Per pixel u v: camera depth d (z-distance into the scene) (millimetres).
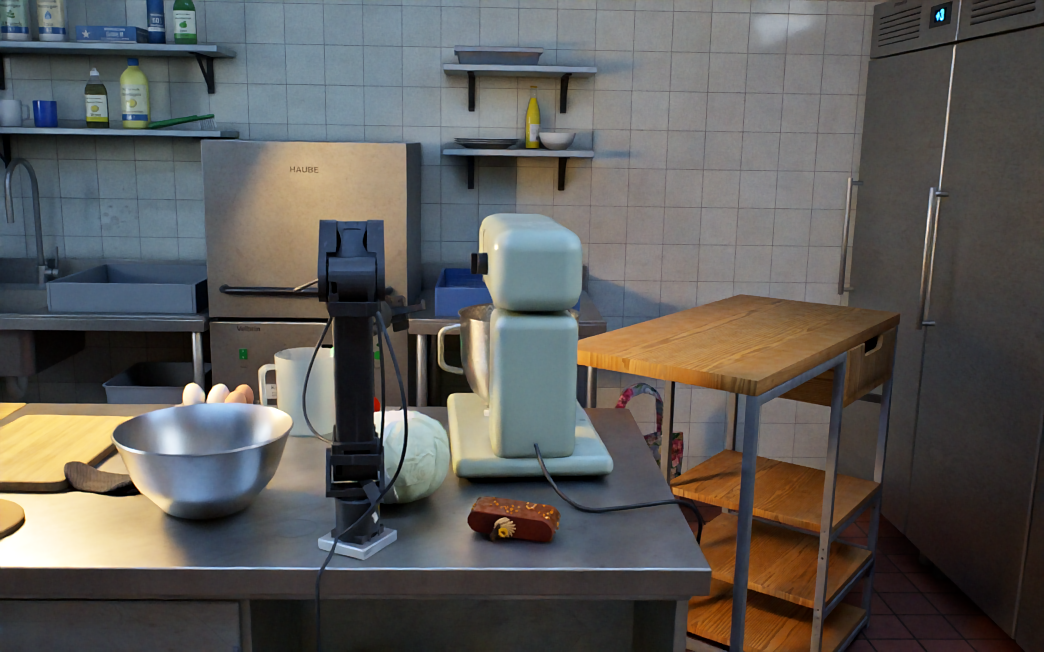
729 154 3804
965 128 2928
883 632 2916
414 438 1437
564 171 3697
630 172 3807
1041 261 2517
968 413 2890
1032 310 2556
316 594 1235
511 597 1302
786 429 4038
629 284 3896
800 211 3857
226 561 1279
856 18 3714
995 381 2738
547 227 1559
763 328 2499
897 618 3003
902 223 3367
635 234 3857
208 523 1402
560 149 3610
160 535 1358
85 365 3900
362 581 1270
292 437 1807
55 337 3413
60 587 1260
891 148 3466
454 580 1273
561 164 3784
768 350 2235
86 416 1855
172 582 1263
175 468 1334
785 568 2760
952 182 3006
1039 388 2519
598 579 1279
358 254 1261
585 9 3680
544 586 1278
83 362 3897
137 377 3609
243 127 3731
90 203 3772
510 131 3762
